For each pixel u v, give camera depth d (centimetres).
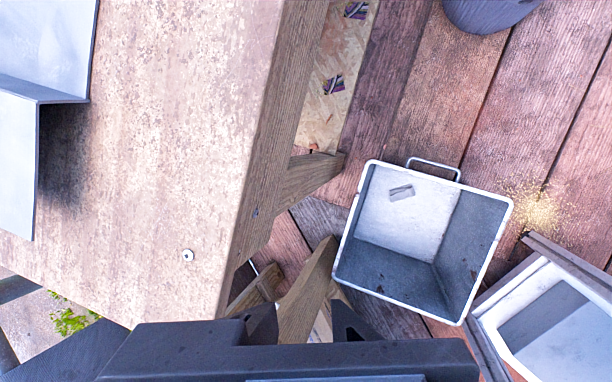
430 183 88.4
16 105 15.9
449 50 82.2
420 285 76.3
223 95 15.7
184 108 16.5
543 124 79.1
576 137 77.6
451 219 87.6
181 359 6.8
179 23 15.8
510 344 68.6
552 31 75.6
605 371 61.6
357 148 92.8
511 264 86.3
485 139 83.2
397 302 66.2
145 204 18.2
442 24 81.8
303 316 56.5
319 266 75.3
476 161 84.7
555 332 63.0
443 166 67.3
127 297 19.8
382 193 92.5
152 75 16.7
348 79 69.4
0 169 17.0
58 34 17.7
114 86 17.5
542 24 75.9
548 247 72.5
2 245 22.3
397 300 66.5
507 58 79.0
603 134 76.0
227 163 16.3
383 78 87.8
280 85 20.8
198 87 16.1
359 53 67.9
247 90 15.3
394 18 84.6
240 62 15.2
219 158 16.4
